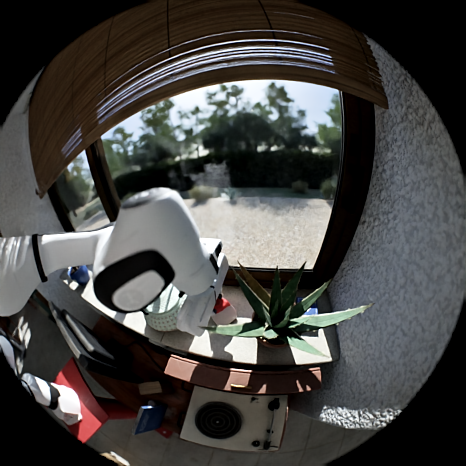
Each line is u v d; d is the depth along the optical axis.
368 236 0.220
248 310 0.405
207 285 0.236
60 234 0.143
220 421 0.225
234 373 0.230
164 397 0.340
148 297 0.154
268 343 0.234
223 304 0.367
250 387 0.191
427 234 0.062
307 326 0.236
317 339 0.284
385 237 0.165
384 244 0.167
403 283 0.105
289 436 0.262
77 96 0.115
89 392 0.159
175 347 0.323
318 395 0.213
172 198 0.157
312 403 0.212
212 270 0.243
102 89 0.123
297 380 0.188
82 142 0.197
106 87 0.122
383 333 0.117
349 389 0.120
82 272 0.500
